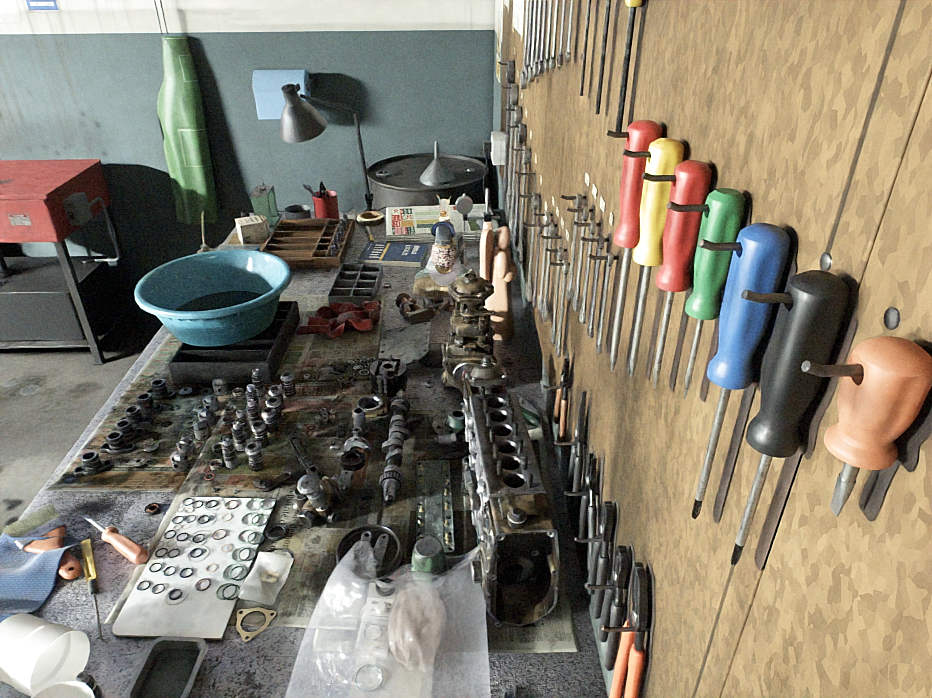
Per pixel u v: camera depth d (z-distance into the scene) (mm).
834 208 333
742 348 400
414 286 1992
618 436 778
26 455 2753
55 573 1105
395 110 3342
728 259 440
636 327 624
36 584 1094
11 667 896
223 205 3578
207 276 1818
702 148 505
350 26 3139
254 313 1608
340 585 1095
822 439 347
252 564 1133
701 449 518
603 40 763
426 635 1012
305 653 992
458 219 2439
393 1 3089
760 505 420
